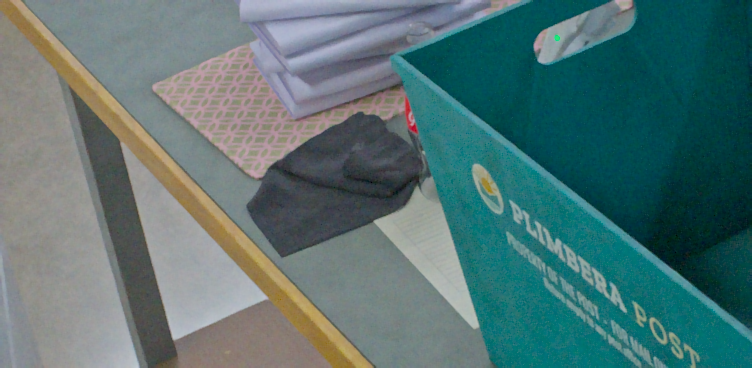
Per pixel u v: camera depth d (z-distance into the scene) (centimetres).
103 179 260.5
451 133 157.3
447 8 210.2
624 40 169.9
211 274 334.1
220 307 326.4
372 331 181.3
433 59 162.1
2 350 185.9
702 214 180.3
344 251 191.8
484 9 211.6
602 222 138.5
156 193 356.3
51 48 234.6
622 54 170.3
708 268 179.8
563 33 191.5
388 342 179.7
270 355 274.3
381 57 211.5
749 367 128.4
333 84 209.5
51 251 347.0
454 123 155.7
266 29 209.2
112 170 260.6
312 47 207.6
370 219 195.1
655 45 171.5
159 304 272.6
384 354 178.4
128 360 318.9
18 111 387.4
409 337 179.8
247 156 207.3
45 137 377.9
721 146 178.6
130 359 319.0
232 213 200.0
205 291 330.5
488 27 163.4
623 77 171.1
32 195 362.4
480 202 158.8
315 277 189.2
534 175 145.1
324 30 206.8
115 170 260.8
